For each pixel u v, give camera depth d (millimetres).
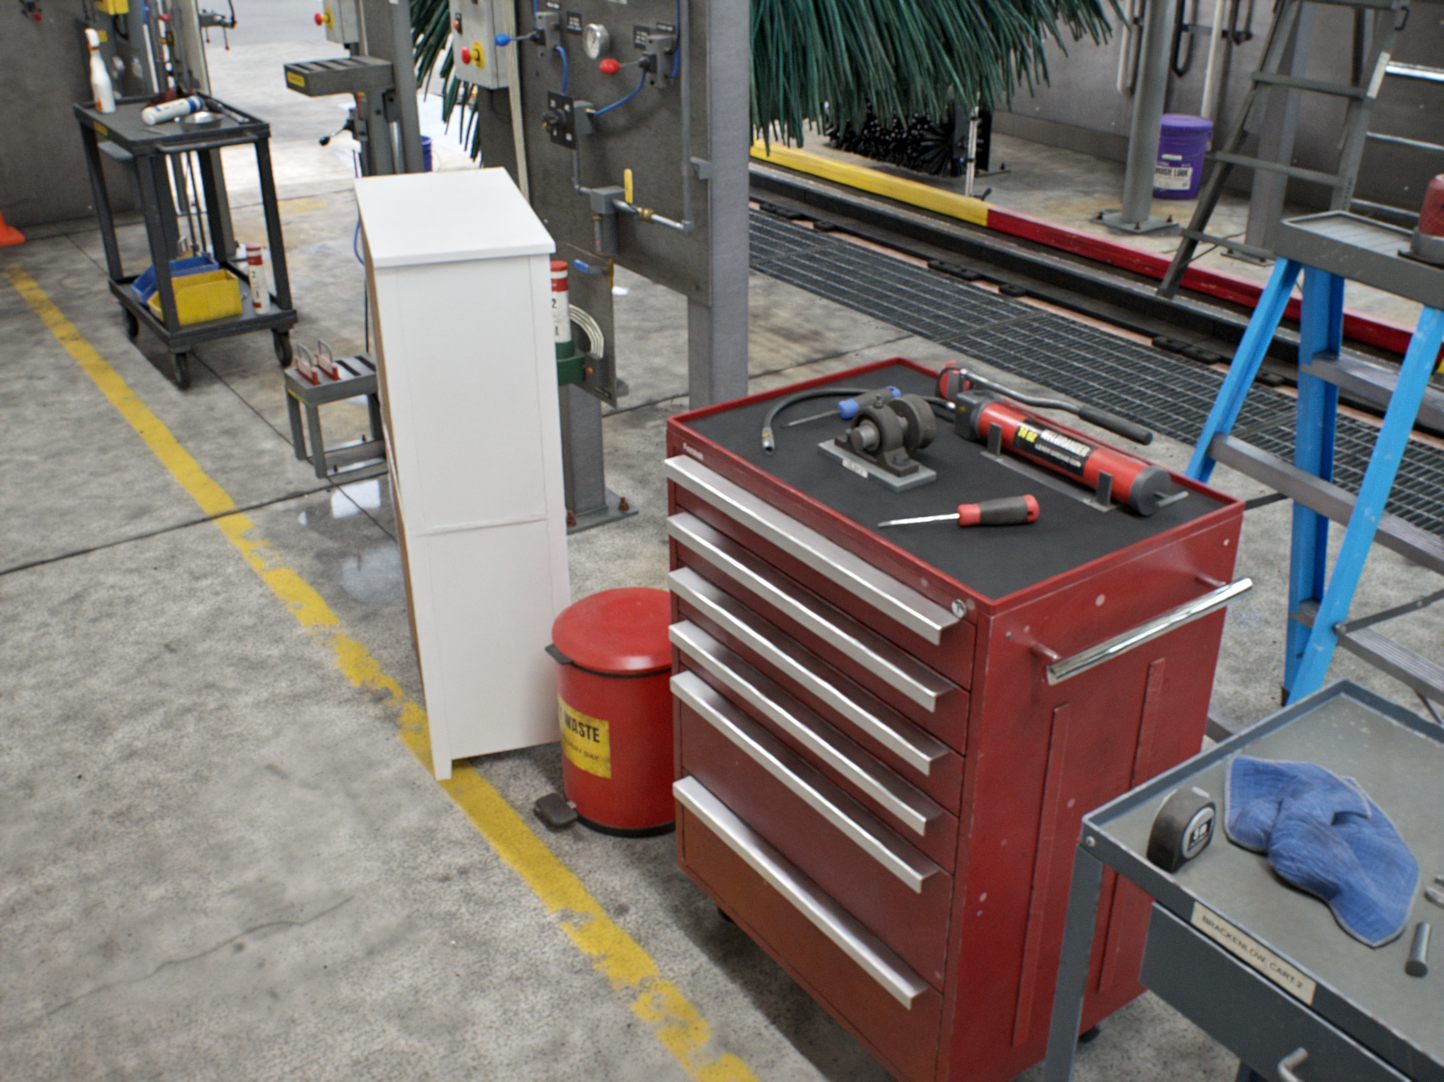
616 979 2416
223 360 5127
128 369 5051
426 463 2599
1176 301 5605
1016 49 6390
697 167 2938
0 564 3748
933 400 2116
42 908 2570
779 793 2122
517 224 2578
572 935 2511
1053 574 1692
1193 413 4674
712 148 2953
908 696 1788
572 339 3601
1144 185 6624
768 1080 2222
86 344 5291
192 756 2986
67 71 6650
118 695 3192
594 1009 2356
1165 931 1362
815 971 2179
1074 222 6781
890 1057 2063
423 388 2535
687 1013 2347
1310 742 1573
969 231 6521
